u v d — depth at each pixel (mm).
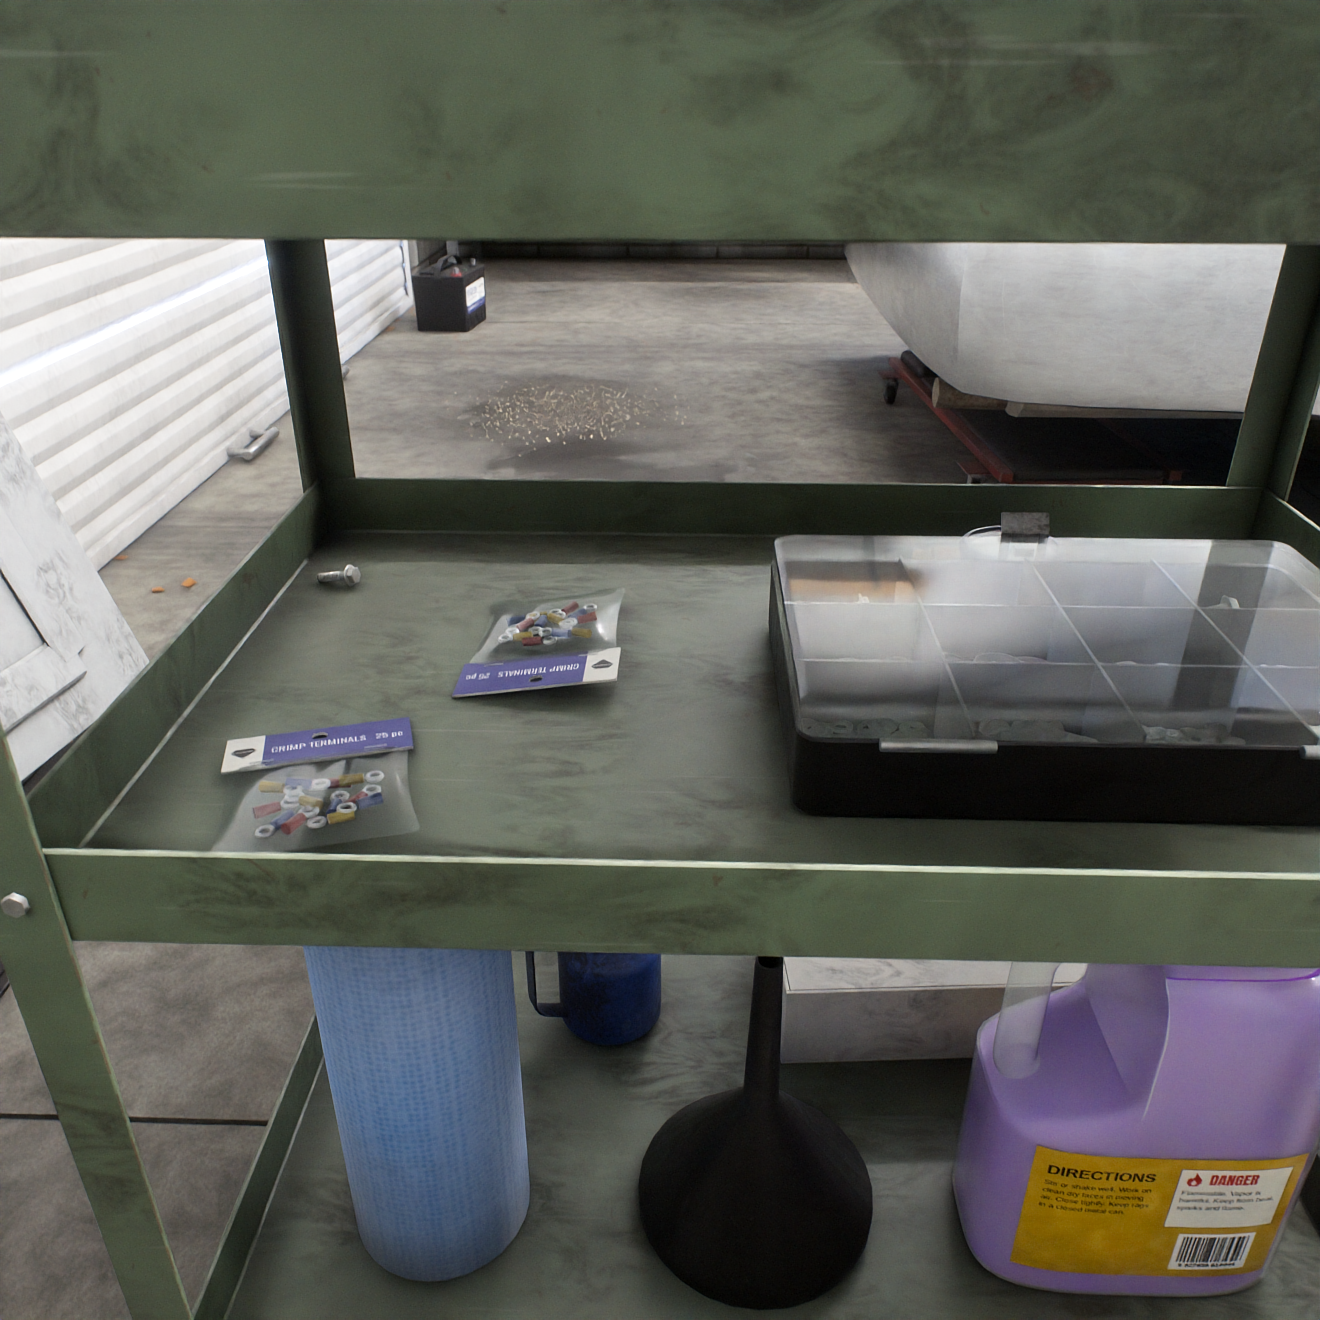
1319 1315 654
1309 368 732
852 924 424
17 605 1369
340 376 769
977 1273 677
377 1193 641
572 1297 664
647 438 2629
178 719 582
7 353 1706
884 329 3715
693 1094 795
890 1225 705
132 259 2082
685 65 306
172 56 309
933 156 314
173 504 2204
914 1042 813
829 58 304
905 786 496
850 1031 806
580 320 3846
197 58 309
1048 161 314
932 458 2495
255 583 683
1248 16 296
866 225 323
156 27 305
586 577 747
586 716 587
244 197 325
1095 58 302
